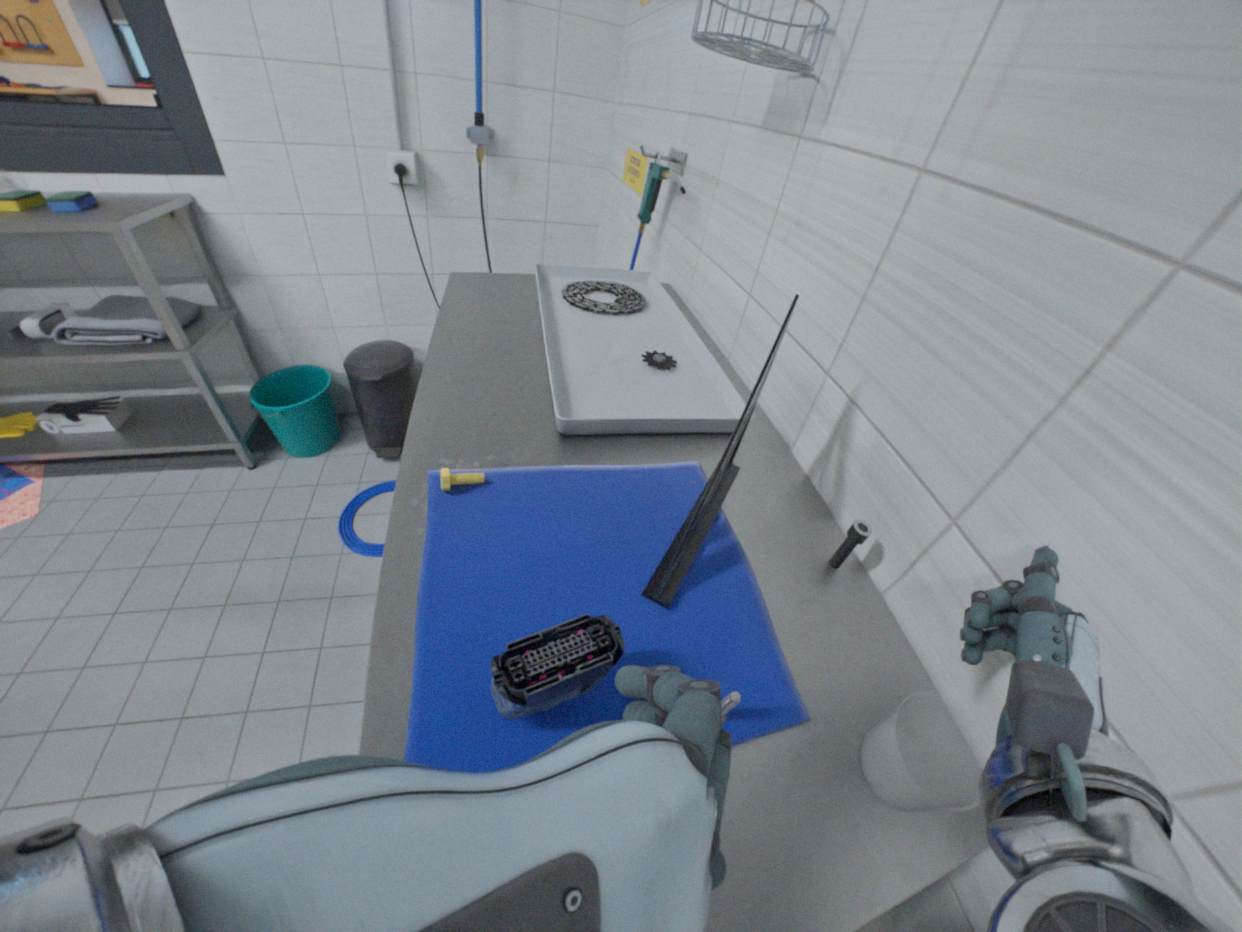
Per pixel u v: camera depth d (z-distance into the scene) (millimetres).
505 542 333
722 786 97
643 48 879
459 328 555
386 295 1393
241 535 1191
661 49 773
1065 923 91
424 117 1054
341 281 1309
